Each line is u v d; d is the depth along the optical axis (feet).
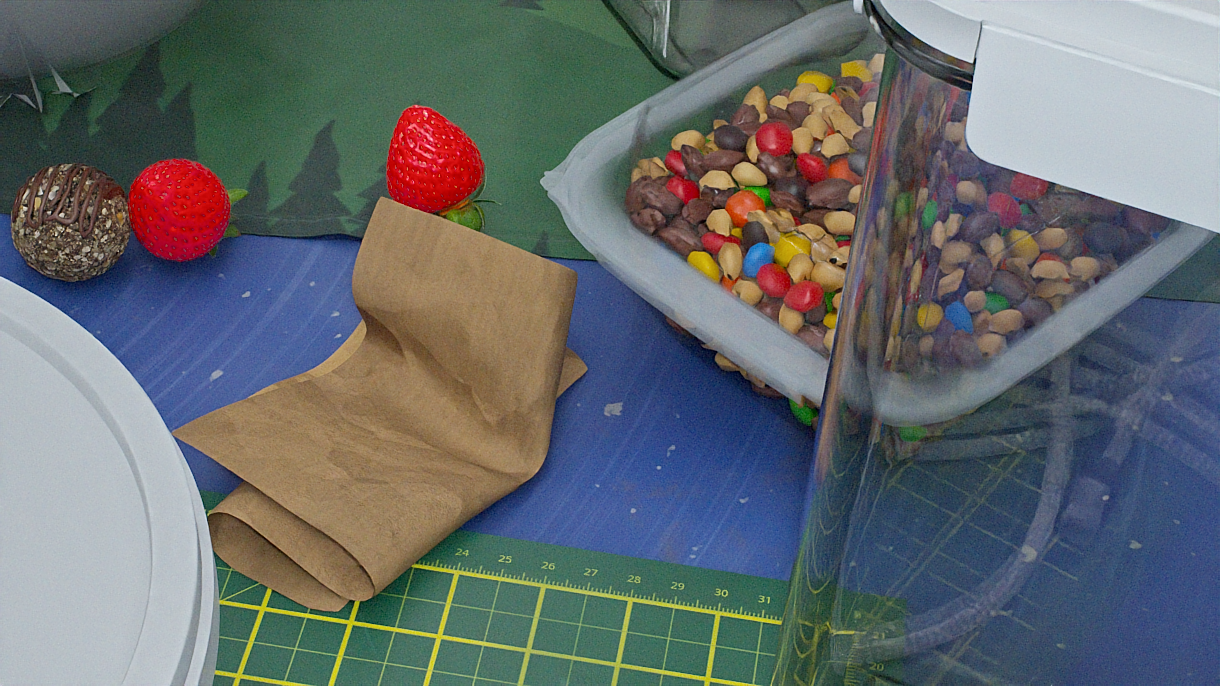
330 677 2.175
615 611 2.256
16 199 2.533
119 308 2.551
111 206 2.533
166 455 1.693
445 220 2.393
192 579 1.606
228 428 2.317
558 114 2.859
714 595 2.280
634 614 2.255
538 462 2.384
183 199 2.531
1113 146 1.442
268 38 2.941
